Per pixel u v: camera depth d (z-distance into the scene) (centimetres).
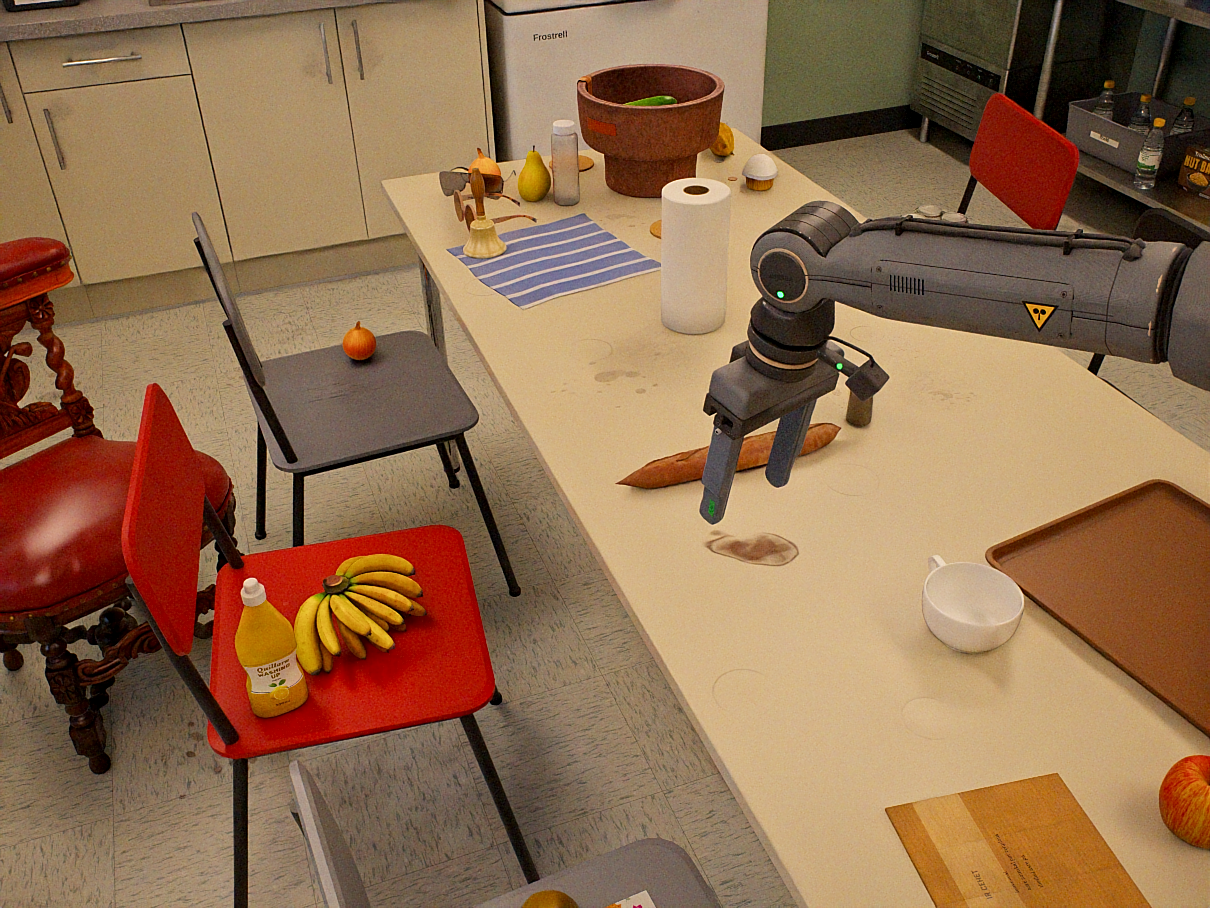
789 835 107.8
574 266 211.0
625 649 233.3
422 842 196.0
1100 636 128.2
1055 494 150.7
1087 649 127.1
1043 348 182.5
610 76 243.5
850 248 88.5
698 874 138.2
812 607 133.7
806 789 112.1
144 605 140.6
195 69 324.1
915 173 446.0
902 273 85.6
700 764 208.5
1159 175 378.7
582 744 213.0
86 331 352.4
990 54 418.9
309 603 166.9
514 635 237.4
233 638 173.5
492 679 165.6
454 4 339.7
